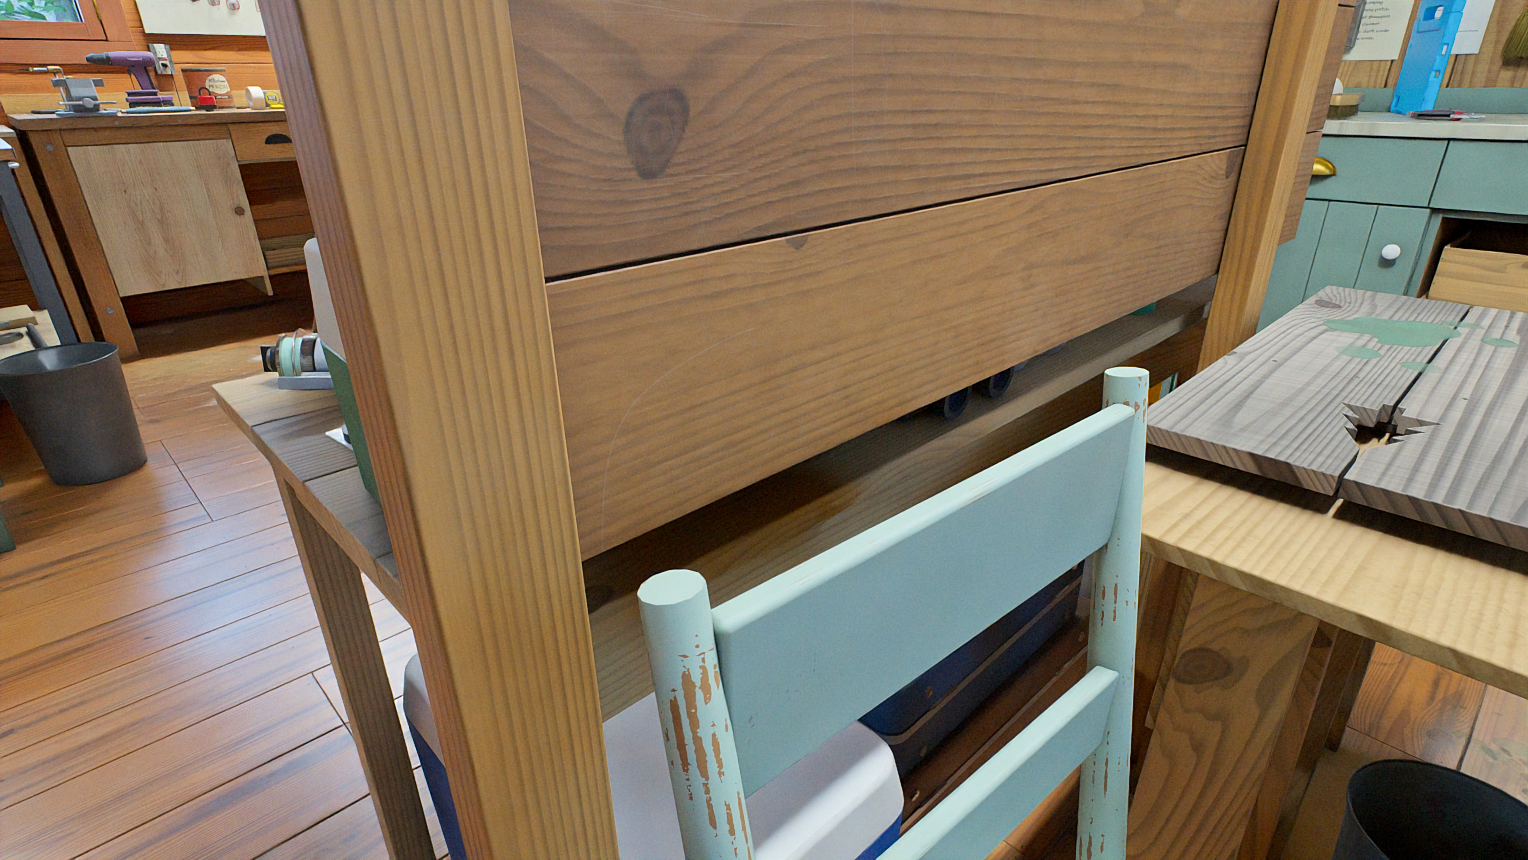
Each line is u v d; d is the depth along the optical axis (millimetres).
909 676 376
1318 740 1038
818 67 413
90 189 3013
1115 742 527
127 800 1251
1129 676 515
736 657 288
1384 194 1873
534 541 327
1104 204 683
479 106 262
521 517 319
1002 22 510
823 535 630
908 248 510
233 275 3403
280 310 3872
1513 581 520
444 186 262
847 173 451
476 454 297
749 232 413
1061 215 637
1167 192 768
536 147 321
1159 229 781
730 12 366
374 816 1217
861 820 791
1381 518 593
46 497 2162
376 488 541
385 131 245
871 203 473
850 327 493
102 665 1540
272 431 679
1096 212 677
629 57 337
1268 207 875
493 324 287
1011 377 726
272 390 768
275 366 761
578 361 363
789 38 394
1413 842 980
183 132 3154
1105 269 722
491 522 310
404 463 280
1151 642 1133
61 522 2039
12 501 2144
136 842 1182
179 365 3144
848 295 482
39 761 1325
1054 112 585
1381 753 1305
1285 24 817
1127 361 966
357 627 889
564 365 359
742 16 371
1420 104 1911
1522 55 1956
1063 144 607
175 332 3554
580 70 324
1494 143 1716
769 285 434
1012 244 598
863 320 500
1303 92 837
